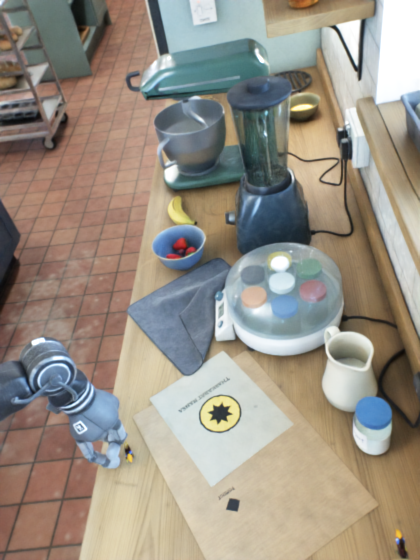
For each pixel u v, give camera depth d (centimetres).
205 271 133.7
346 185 141.0
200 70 140.5
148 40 535.5
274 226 128.2
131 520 91.1
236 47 142.1
